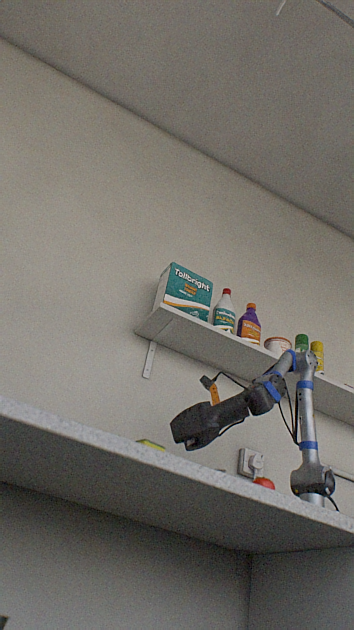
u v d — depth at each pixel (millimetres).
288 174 2436
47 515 1325
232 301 2038
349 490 1865
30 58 2143
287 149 2320
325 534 1159
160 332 1685
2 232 1668
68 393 1513
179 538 1467
